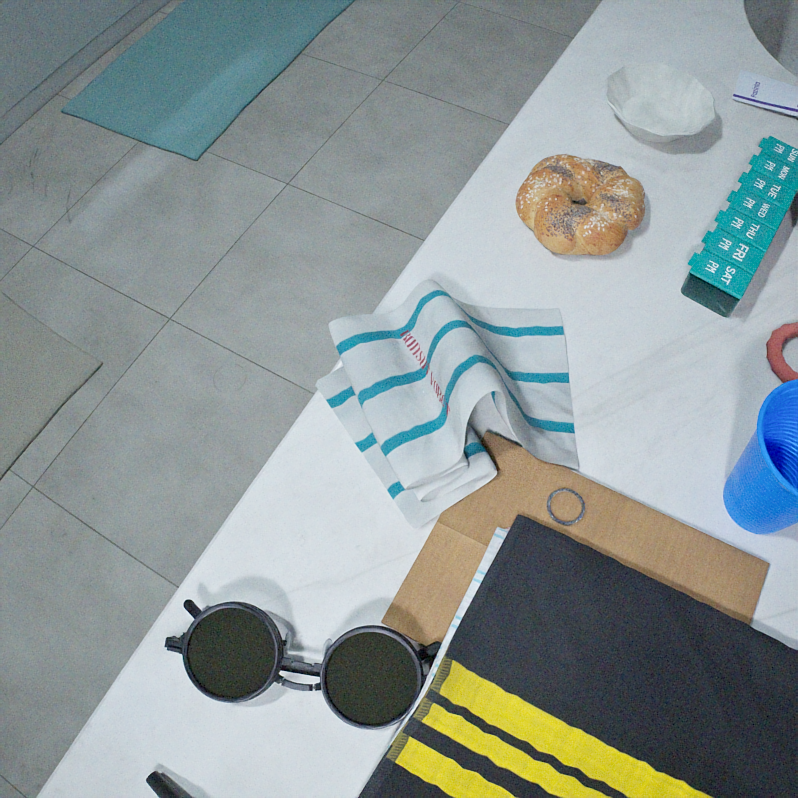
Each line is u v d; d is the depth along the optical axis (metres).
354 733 0.348
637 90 0.570
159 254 1.620
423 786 0.327
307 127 1.817
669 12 0.642
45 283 1.588
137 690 0.359
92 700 1.147
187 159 1.771
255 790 0.335
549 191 0.489
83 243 1.644
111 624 1.213
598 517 0.397
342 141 1.787
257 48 1.983
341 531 0.401
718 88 0.585
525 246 0.499
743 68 0.600
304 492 0.413
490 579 0.373
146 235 1.649
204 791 0.334
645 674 0.346
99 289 1.575
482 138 1.784
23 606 1.227
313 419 0.436
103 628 1.209
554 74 0.592
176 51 1.993
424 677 0.344
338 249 1.614
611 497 0.403
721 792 0.319
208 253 1.617
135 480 1.348
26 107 1.854
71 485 1.344
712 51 0.612
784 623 0.369
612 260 0.492
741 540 0.393
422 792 0.326
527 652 0.354
